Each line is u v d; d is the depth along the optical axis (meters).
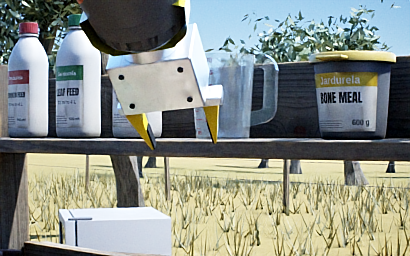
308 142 0.891
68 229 3.243
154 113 1.156
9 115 1.331
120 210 3.666
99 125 1.251
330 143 0.873
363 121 0.913
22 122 1.308
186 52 0.787
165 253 3.339
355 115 0.913
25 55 1.310
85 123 1.228
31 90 1.308
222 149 0.967
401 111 1.000
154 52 0.779
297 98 1.099
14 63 1.321
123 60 0.802
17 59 1.316
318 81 0.943
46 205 11.735
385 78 0.925
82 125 1.226
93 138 1.244
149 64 0.790
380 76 0.918
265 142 0.928
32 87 1.309
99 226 3.274
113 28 0.736
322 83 0.934
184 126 1.226
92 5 0.720
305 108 1.091
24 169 1.490
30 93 1.308
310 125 1.086
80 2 0.731
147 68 0.793
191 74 0.794
